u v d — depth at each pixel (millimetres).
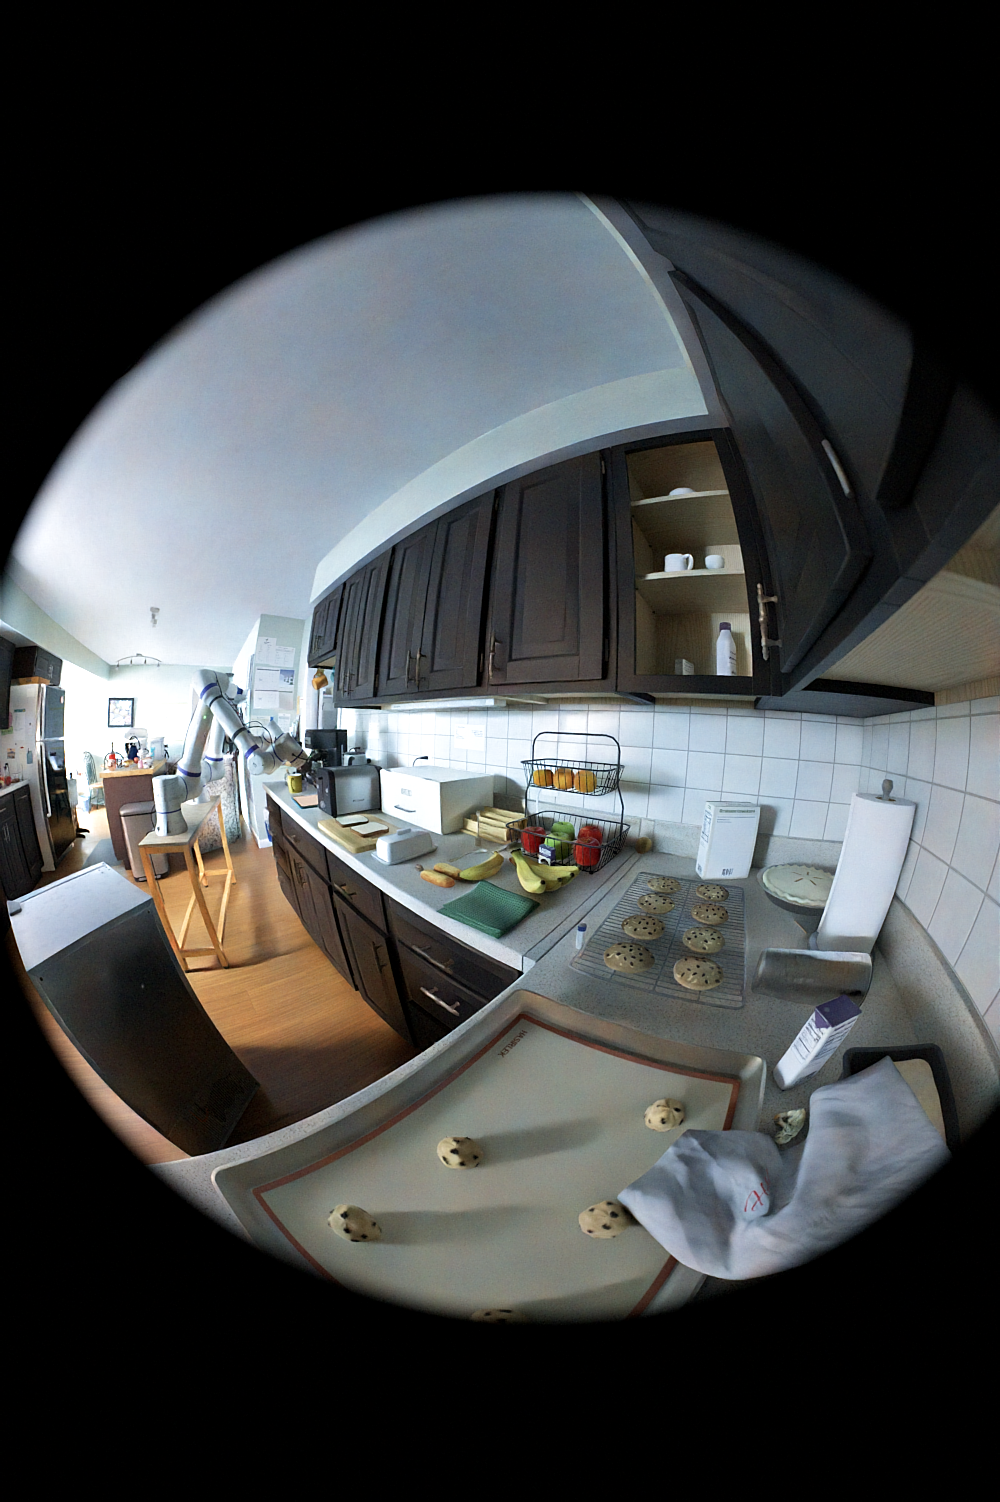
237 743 1062
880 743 509
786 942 435
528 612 794
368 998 957
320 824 957
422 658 1029
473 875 721
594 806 1081
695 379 367
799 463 129
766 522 358
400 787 1141
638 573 763
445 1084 211
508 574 820
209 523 804
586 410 601
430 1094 194
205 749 6193
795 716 730
